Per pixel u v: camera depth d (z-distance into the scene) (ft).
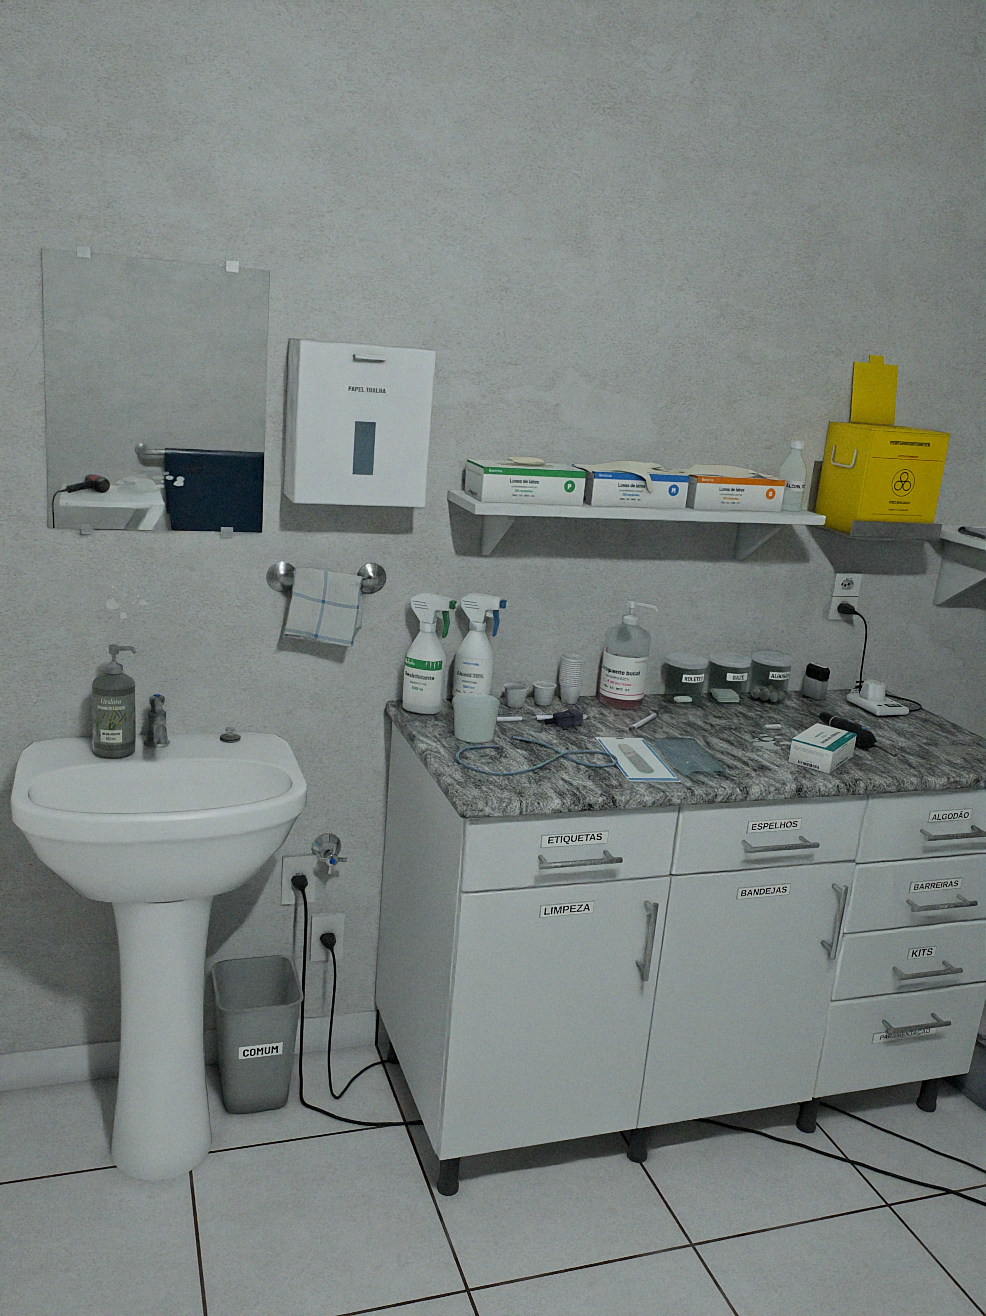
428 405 7.059
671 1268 6.830
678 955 7.130
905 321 8.437
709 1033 7.395
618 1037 7.164
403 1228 6.963
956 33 7.918
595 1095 7.239
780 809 7.058
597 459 7.970
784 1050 7.650
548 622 8.208
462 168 7.125
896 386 8.511
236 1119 7.787
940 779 7.319
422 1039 7.319
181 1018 7.028
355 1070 8.406
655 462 8.118
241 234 6.828
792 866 7.245
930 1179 7.772
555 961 6.843
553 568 8.100
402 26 6.785
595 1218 7.172
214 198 6.726
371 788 8.137
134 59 6.395
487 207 7.241
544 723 7.710
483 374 7.540
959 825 7.575
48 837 6.257
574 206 7.415
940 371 8.657
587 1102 7.234
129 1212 6.908
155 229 6.673
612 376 7.831
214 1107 7.887
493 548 7.758
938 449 8.181
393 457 7.082
